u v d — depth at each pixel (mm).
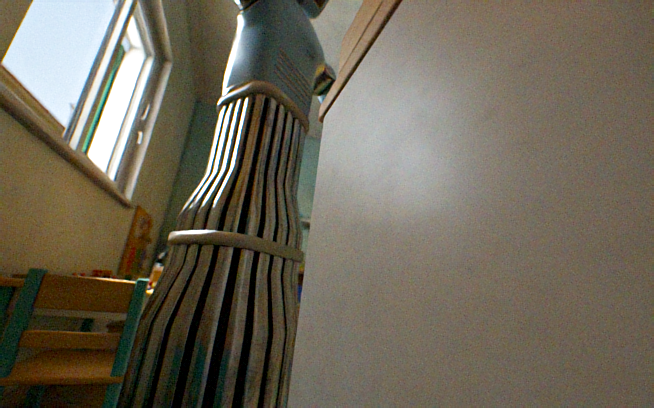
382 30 311
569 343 97
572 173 107
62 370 722
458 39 185
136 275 2208
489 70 155
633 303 85
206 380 464
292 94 752
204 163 3117
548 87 122
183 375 475
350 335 244
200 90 3138
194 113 3184
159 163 2255
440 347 150
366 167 280
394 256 205
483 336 128
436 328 155
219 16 2248
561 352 99
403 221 203
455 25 191
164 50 1970
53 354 839
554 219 109
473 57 169
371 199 257
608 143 98
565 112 113
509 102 139
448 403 138
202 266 528
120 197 1537
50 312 818
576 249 101
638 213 87
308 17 917
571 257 102
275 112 704
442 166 176
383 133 260
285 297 608
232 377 474
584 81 109
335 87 429
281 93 686
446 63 192
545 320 106
